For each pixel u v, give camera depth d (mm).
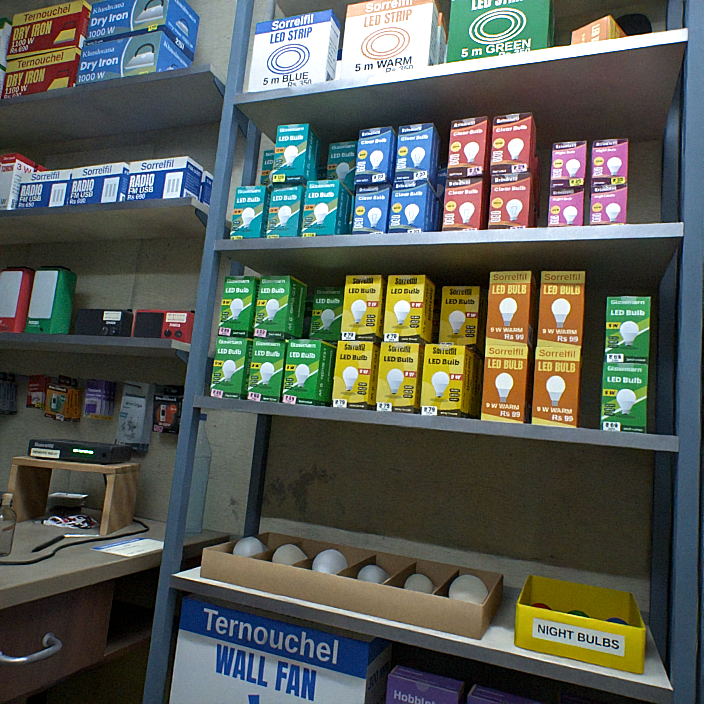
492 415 896
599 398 1099
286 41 1154
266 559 1088
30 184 1514
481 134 975
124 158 1654
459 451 1179
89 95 1479
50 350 1615
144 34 1449
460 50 1017
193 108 1493
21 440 1626
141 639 1139
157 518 1420
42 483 1323
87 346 1396
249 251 1103
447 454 1187
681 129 1104
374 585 918
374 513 1223
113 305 1581
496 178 956
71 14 1570
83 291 1630
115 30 1497
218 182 1135
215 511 1364
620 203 877
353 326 1007
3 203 1541
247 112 1179
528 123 951
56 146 1766
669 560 1017
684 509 764
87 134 1695
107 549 1085
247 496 1339
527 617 835
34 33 1611
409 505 1199
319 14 1136
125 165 1404
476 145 975
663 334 1052
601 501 1070
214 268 1116
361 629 892
